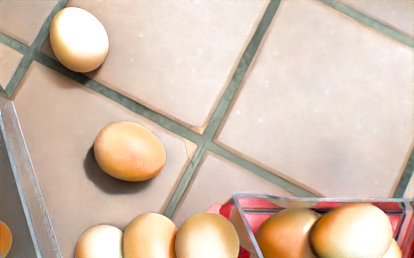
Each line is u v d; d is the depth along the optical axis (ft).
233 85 1.810
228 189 1.741
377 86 1.807
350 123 1.782
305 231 1.509
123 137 1.633
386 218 1.430
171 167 1.756
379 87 1.806
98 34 1.713
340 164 1.754
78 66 1.717
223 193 1.738
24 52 1.838
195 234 1.430
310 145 1.768
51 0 1.875
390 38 1.842
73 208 1.731
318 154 1.761
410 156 1.757
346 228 1.406
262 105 1.796
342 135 1.774
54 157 1.765
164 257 1.492
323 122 1.783
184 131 1.780
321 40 1.841
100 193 1.740
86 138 1.777
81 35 1.692
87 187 1.744
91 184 1.746
